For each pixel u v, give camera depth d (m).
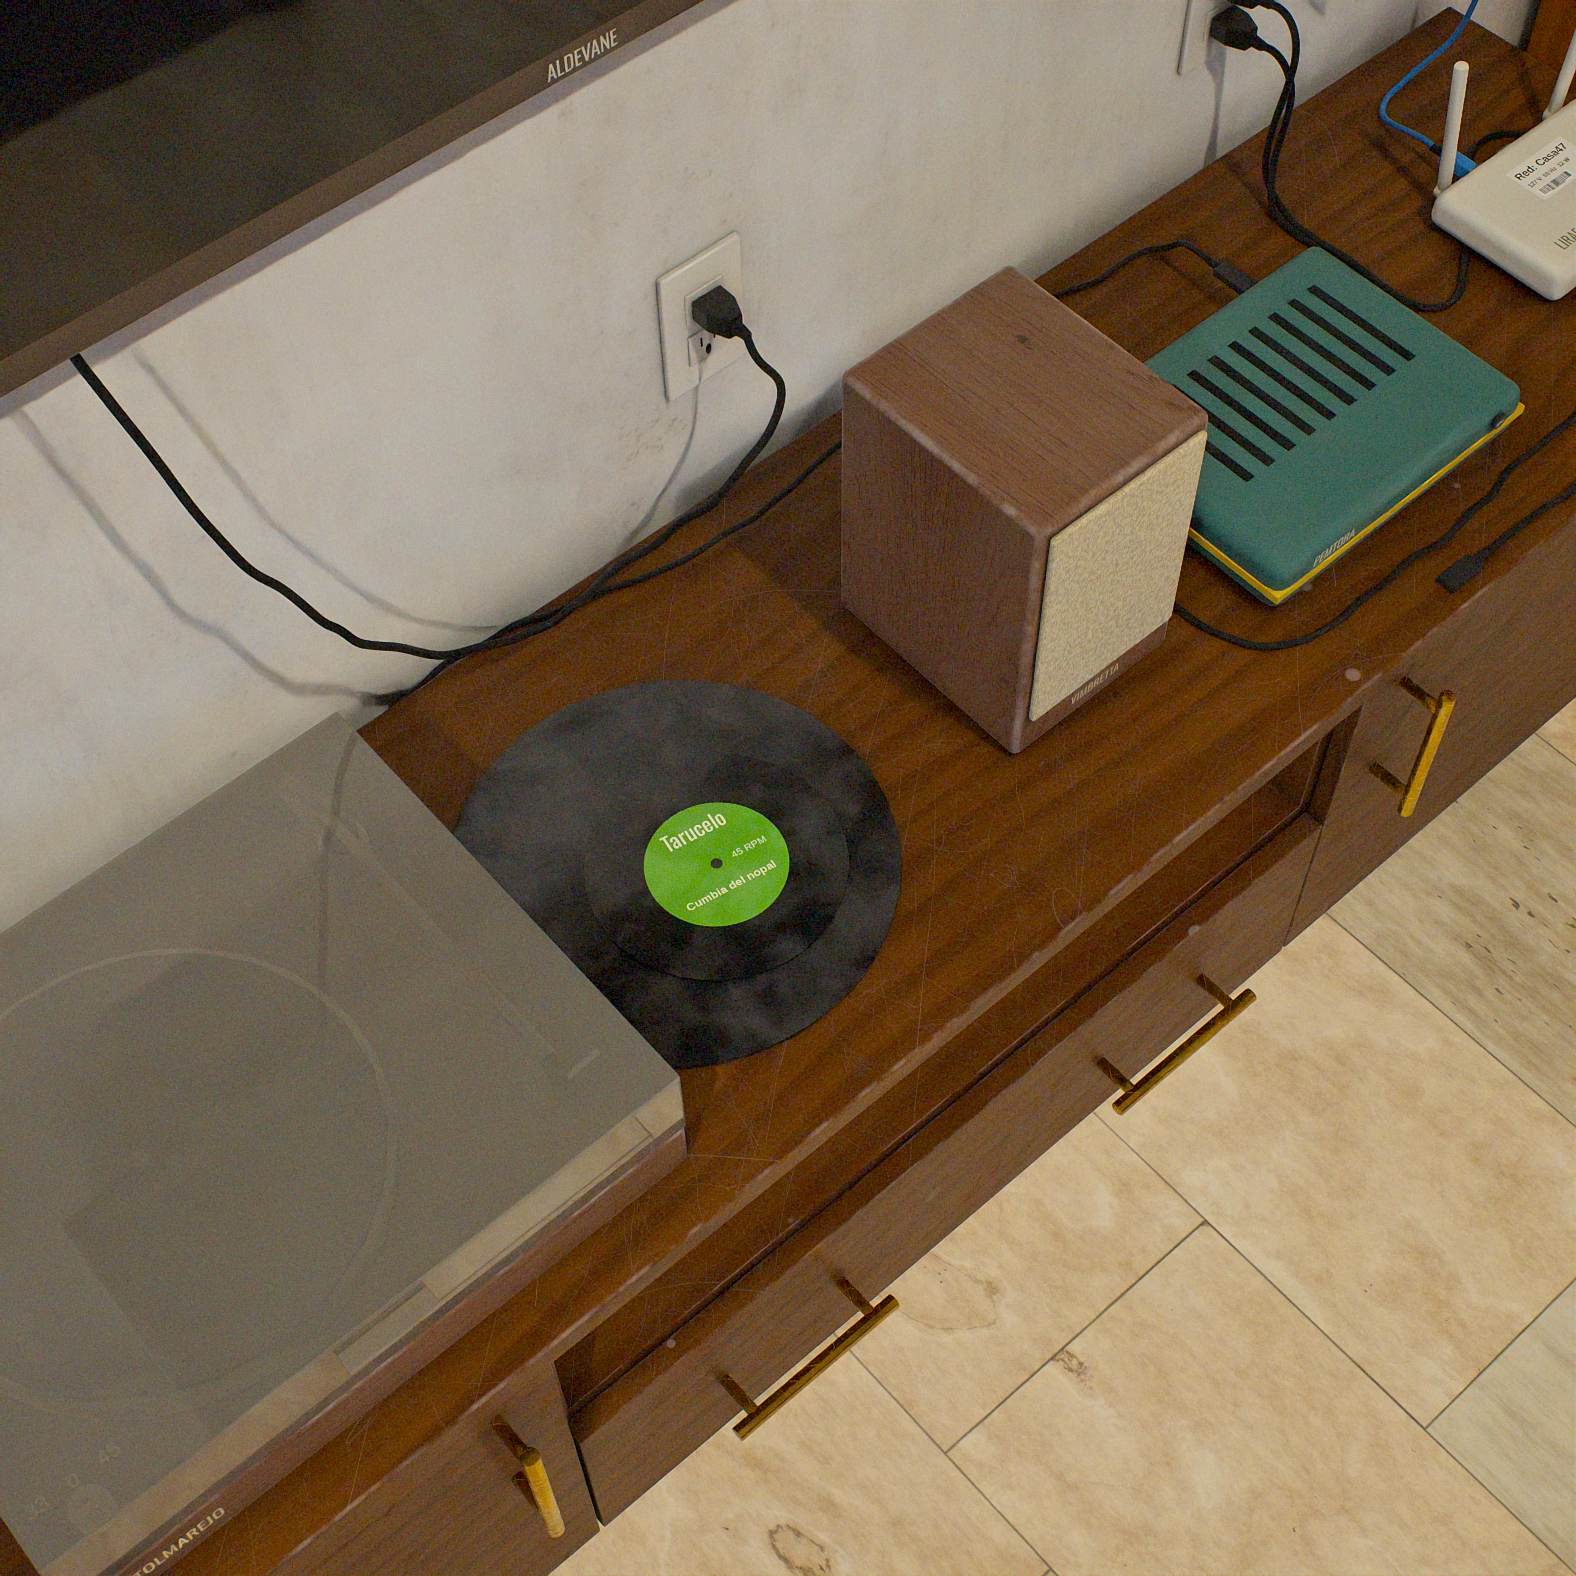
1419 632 1.619
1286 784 1.784
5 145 1.007
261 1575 1.270
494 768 1.564
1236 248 1.837
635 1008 1.459
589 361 1.531
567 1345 1.356
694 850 1.522
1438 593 1.639
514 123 1.338
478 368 1.458
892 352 1.450
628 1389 1.550
